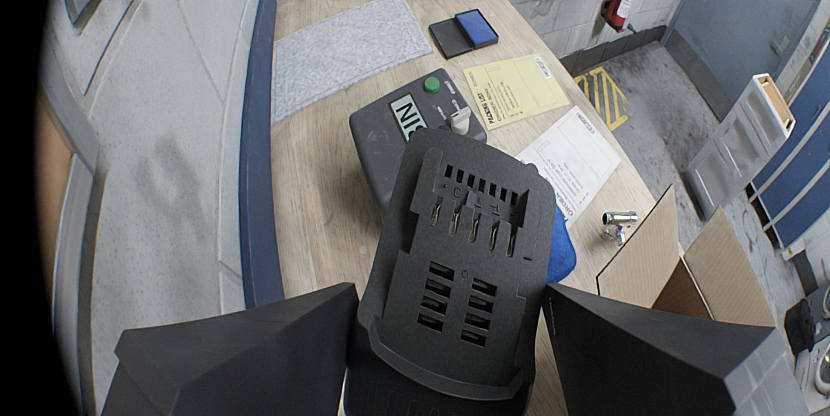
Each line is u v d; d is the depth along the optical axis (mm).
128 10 68
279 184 384
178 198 141
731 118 1257
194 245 153
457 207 115
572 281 391
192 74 191
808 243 1313
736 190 1263
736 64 1921
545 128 531
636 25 2192
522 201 122
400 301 93
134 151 83
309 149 427
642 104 2077
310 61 525
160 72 125
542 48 661
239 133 317
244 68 373
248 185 284
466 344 94
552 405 301
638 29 2271
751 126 1114
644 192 494
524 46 652
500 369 93
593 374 66
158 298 84
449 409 82
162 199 115
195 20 199
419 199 106
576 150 514
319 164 417
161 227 107
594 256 415
